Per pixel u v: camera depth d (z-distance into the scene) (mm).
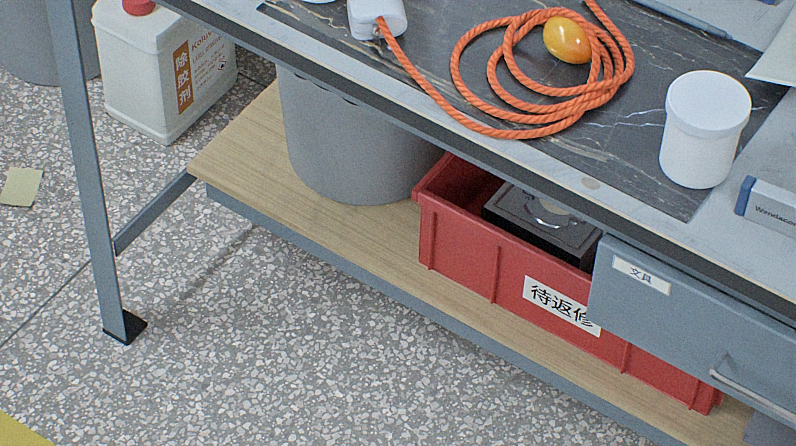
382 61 1684
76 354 2407
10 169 2613
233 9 1729
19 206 2575
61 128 2677
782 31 1674
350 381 2390
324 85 1751
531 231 2219
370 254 2301
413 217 2344
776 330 1578
